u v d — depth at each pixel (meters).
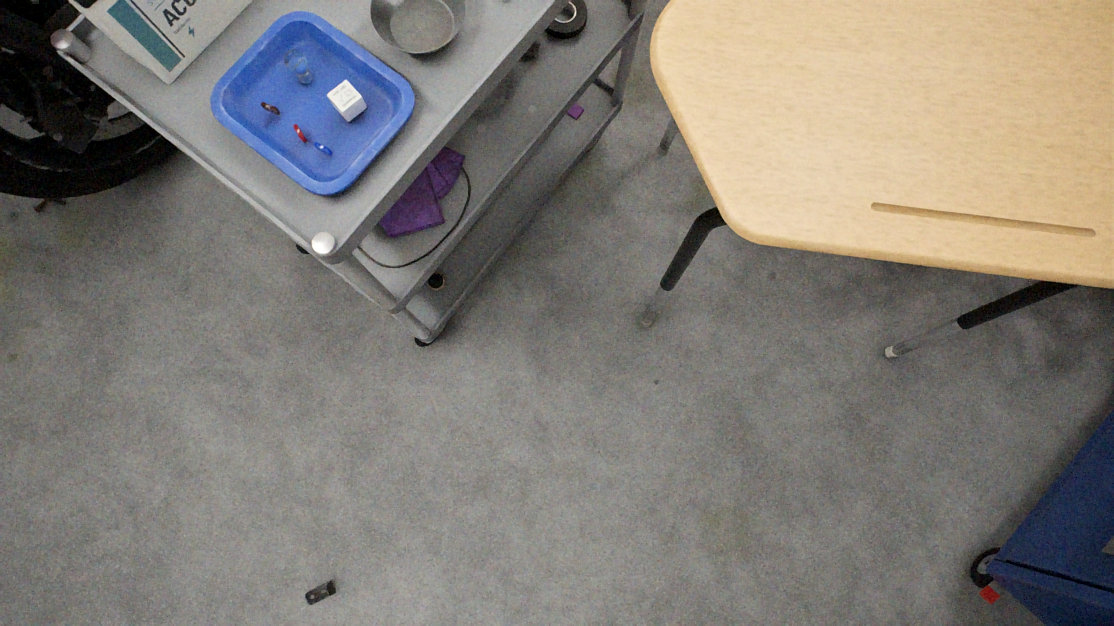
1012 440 1.489
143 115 0.760
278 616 1.401
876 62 0.819
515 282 1.541
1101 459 1.283
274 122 0.780
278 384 1.491
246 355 1.502
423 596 1.412
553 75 1.137
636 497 1.455
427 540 1.433
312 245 0.726
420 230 1.083
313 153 0.774
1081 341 1.533
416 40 0.793
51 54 1.097
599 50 1.147
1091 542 1.150
